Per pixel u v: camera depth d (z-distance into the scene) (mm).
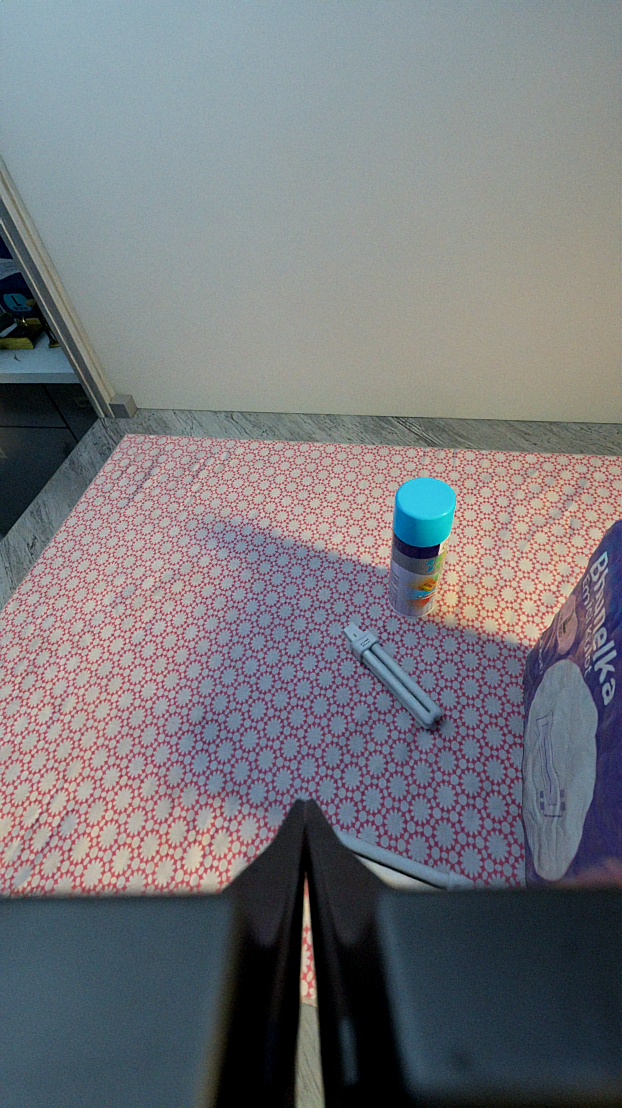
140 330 858
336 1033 51
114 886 461
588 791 301
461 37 498
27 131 650
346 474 800
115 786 520
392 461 807
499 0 473
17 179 701
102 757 542
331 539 712
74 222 732
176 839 480
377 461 812
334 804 484
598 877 274
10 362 1116
